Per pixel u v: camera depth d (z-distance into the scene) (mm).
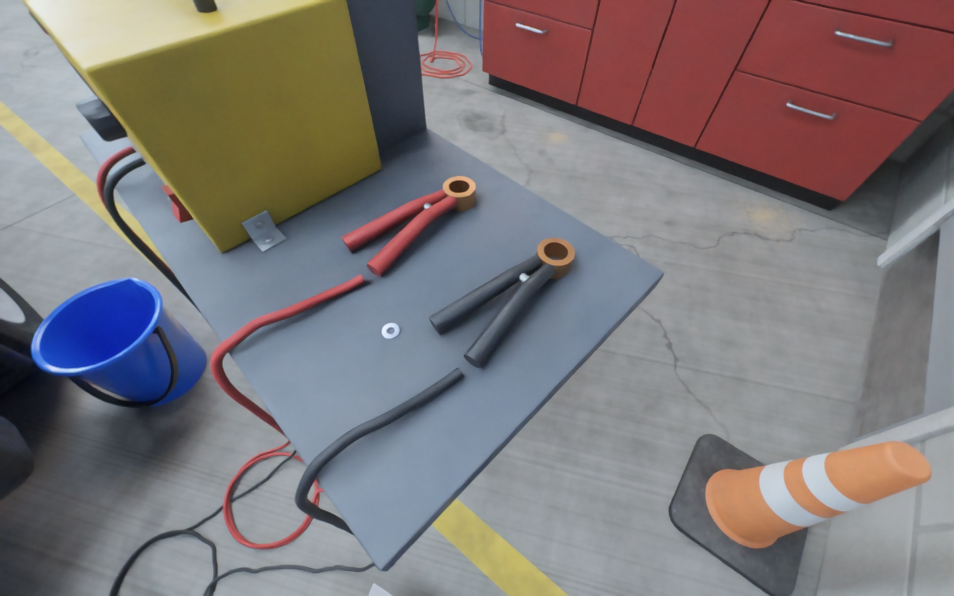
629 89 1675
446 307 303
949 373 860
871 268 1396
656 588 857
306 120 335
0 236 1480
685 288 1342
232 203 332
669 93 1591
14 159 1762
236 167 317
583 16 1602
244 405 346
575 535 915
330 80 330
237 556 889
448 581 863
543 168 1732
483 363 282
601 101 1782
